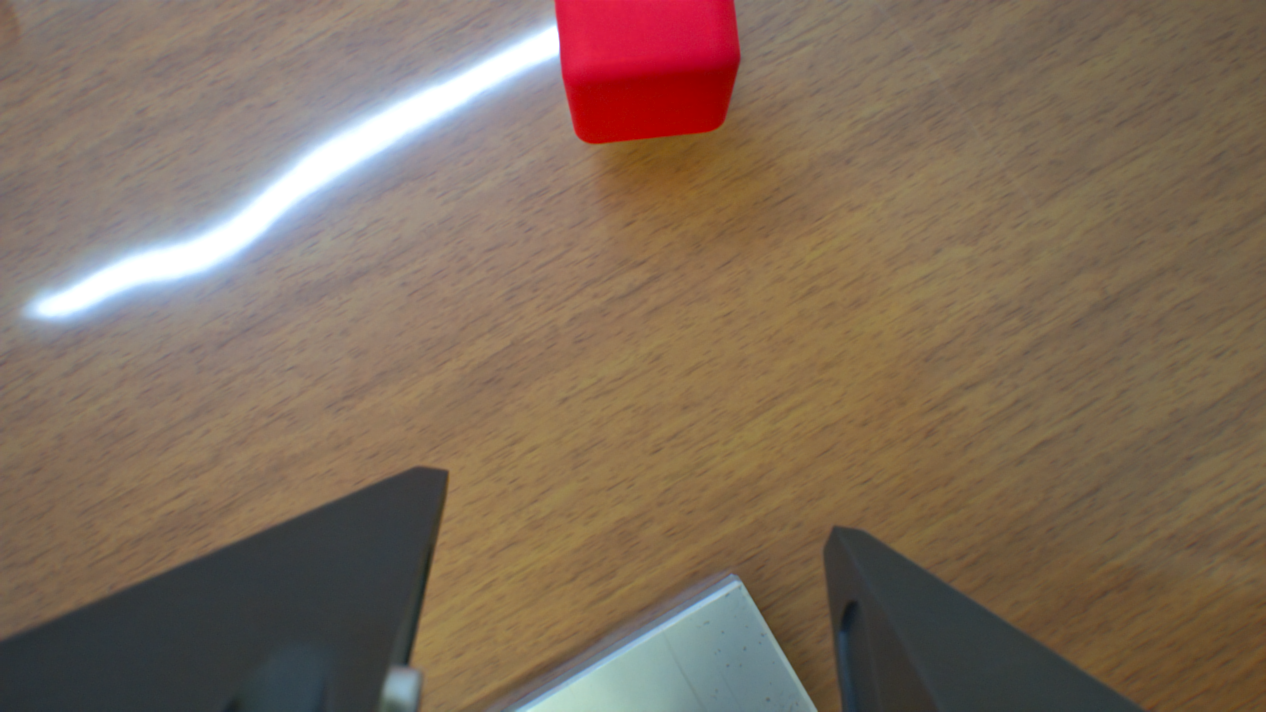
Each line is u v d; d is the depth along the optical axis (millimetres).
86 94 333
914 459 318
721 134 329
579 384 322
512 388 322
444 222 328
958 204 326
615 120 287
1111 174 326
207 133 331
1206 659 311
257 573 88
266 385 323
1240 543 315
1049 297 323
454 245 327
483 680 314
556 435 321
